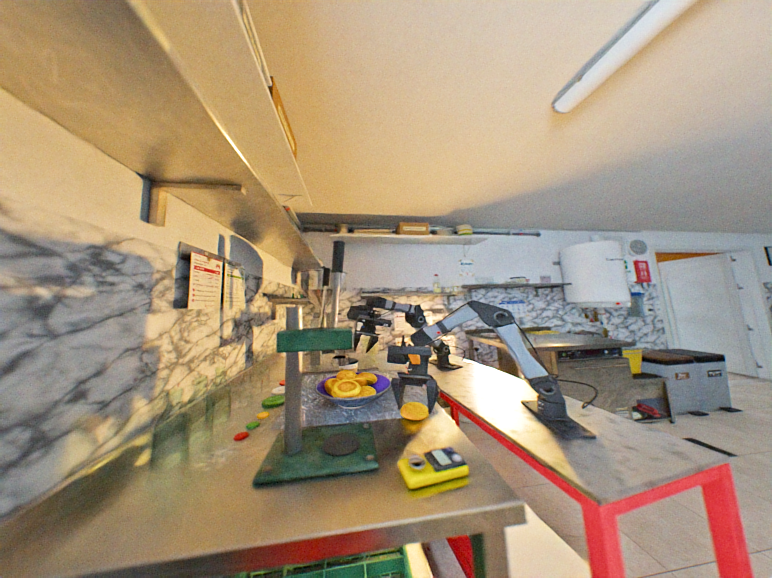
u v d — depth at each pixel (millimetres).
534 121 968
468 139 1065
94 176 412
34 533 303
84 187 396
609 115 945
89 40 250
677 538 926
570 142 1102
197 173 500
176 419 552
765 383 2527
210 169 487
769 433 1613
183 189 537
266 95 615
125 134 385
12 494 302
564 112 861
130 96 316
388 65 726
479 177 1393
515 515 336
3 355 298
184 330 622
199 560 280
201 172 497
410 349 631
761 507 1052
